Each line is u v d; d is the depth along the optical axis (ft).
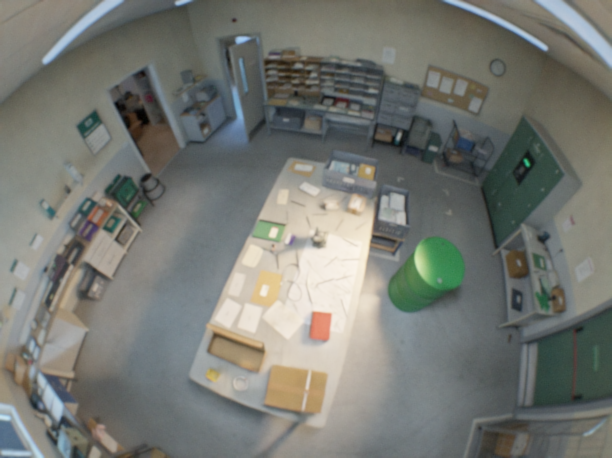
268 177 12.801
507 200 8.927
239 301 6.259
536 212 6.707
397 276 8.035
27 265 4.936
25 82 3.006
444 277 6.103
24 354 3.517
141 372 6.640
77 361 6.211
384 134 13.501
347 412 6.134
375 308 8.441
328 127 15.206
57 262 6.044
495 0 1.982
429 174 12.875
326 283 6.544
